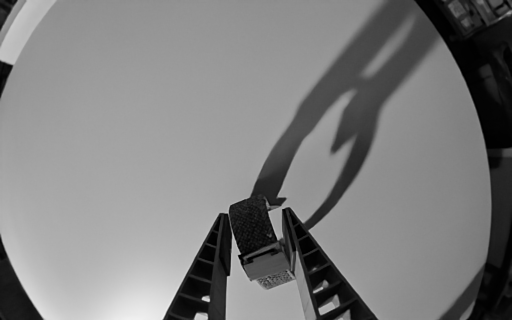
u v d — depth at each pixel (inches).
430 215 5.43
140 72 5.24
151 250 5.27
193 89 5.28
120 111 5.24
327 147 5.34
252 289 5.33
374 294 5.40
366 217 5.37
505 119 14.78
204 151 5.29
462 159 5.45
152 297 5.27
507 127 14.70
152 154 5.27
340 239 5.36
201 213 5.30
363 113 5.36
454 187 5.45
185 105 5.28
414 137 5.39
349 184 5.36
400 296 5.43
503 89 12.70
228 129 5.30
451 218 5.45
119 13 5.19
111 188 5.24
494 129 18.80
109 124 5.23
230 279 5.32
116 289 5.24
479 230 5.53
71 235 5.20
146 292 5.27
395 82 5.38
